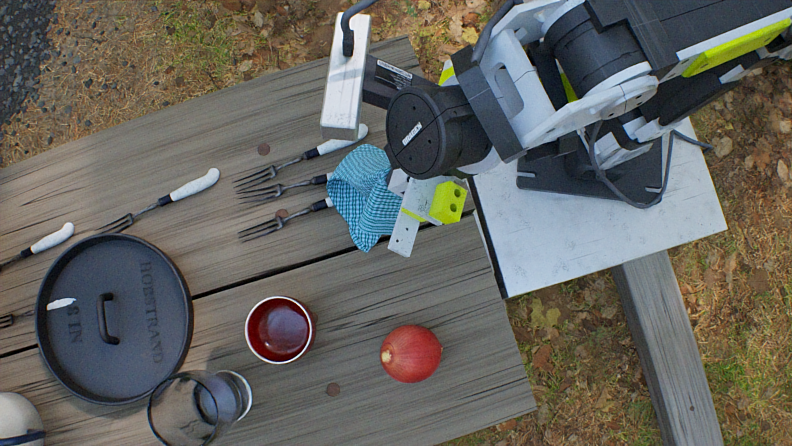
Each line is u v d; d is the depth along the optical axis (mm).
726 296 1516
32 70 1597
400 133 382
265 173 751
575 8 339
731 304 1511
